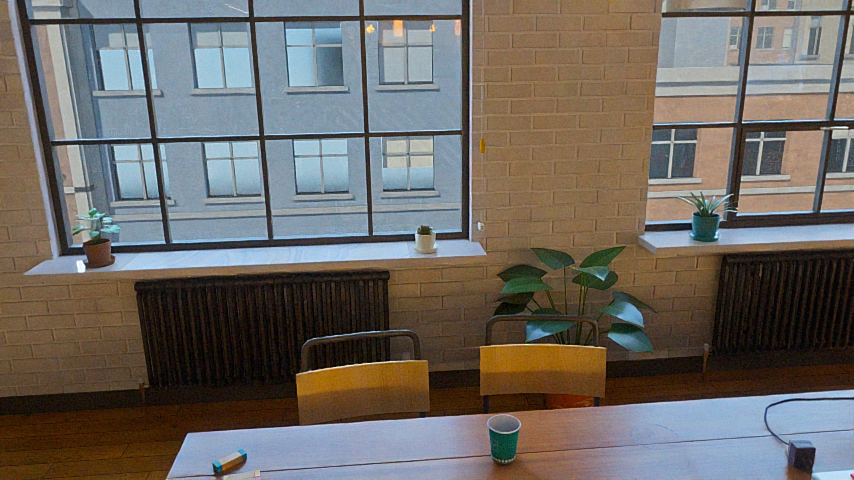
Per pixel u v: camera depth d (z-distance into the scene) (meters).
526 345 2.114
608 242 3.246
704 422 1.672
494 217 3.154
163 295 3.030
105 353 3.162
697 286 3.358
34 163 2.882
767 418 1.685
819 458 1.514
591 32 2.966
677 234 3.251
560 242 3.222
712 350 3.387
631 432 1.633
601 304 3.333
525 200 3.144
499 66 2.968
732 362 3.487
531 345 2.113
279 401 3.266
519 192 3.136
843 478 1.320
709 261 3.325
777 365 3.519
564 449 1.566
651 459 1.522
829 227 3.334
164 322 2.994
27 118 2.829
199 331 3.097
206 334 3.033
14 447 2.908
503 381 2.127
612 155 3.125
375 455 1.555
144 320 2.986
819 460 1.507
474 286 3.242
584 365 2.098
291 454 1.565
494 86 2.981
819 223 3.415
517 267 3.153
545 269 3.253
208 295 2.975
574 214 3.192
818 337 3.438
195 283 2.983
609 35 2.970
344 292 3.185
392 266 2.939
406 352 3.215
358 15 2.927
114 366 3.184
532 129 3.062
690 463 1.504
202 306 2.990
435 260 2.951
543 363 2.121
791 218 3.392
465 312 3.274
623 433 1.629
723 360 3.478
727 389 3.309
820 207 3.393
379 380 2.011
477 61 2.945
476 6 2.879
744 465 1.493
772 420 1.676
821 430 1.627
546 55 2.965
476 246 3.100
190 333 3.097
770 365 3.515
